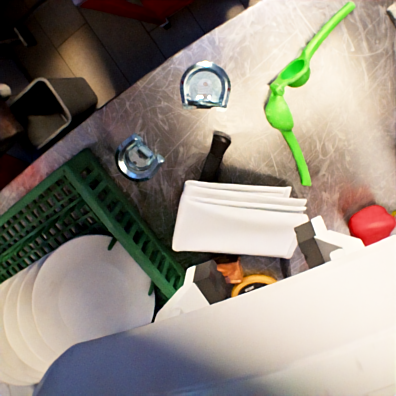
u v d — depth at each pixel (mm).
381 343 76
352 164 595
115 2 692
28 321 576
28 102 1259
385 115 548
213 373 94
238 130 592
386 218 567
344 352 81
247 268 721
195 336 113
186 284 163
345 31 495
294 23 501
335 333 85
